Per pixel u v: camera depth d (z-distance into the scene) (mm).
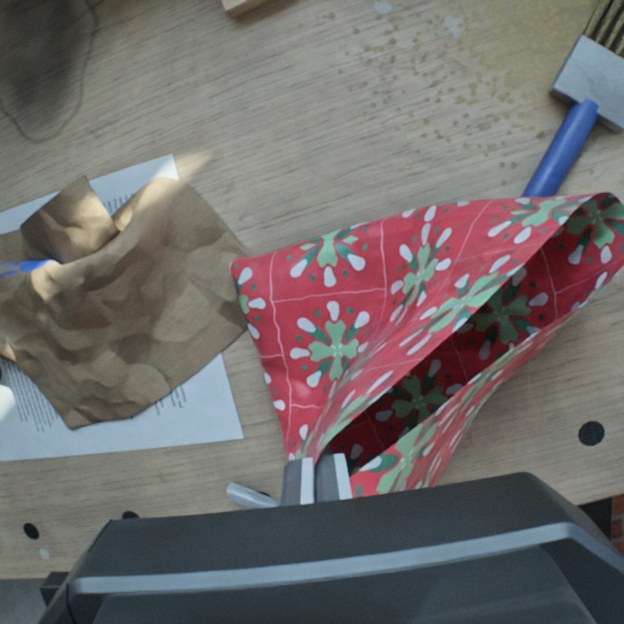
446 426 234
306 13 334
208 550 100
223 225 375
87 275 333
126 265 348
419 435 200
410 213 321
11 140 397
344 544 97
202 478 422
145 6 354
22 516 475
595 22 289
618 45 289
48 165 394
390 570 91
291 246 355
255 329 363
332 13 331
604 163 317
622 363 340
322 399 357
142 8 354
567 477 363
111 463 438
